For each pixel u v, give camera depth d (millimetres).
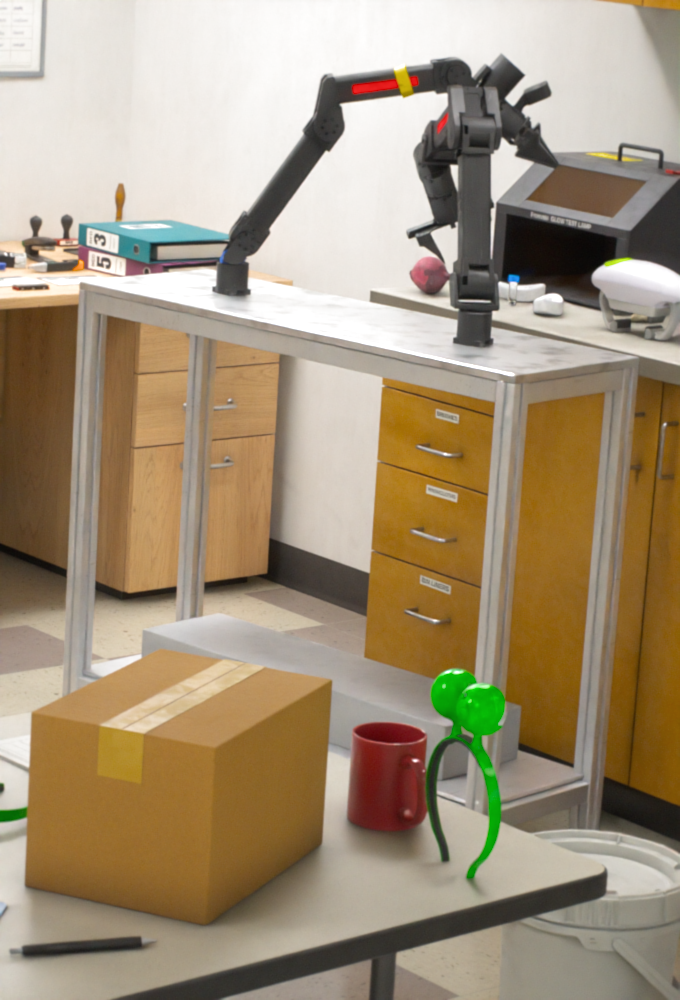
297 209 6986
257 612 6892
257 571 7103
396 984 4727
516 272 6028
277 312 5434
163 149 7367
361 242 6819
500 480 5015
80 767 2896
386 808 3171
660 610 5356
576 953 4432
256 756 2927
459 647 5787
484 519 5696
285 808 3015
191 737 2859
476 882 3040
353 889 2998
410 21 6618
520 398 4986
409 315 5493
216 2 7148
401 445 5863
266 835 2979
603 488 5243
